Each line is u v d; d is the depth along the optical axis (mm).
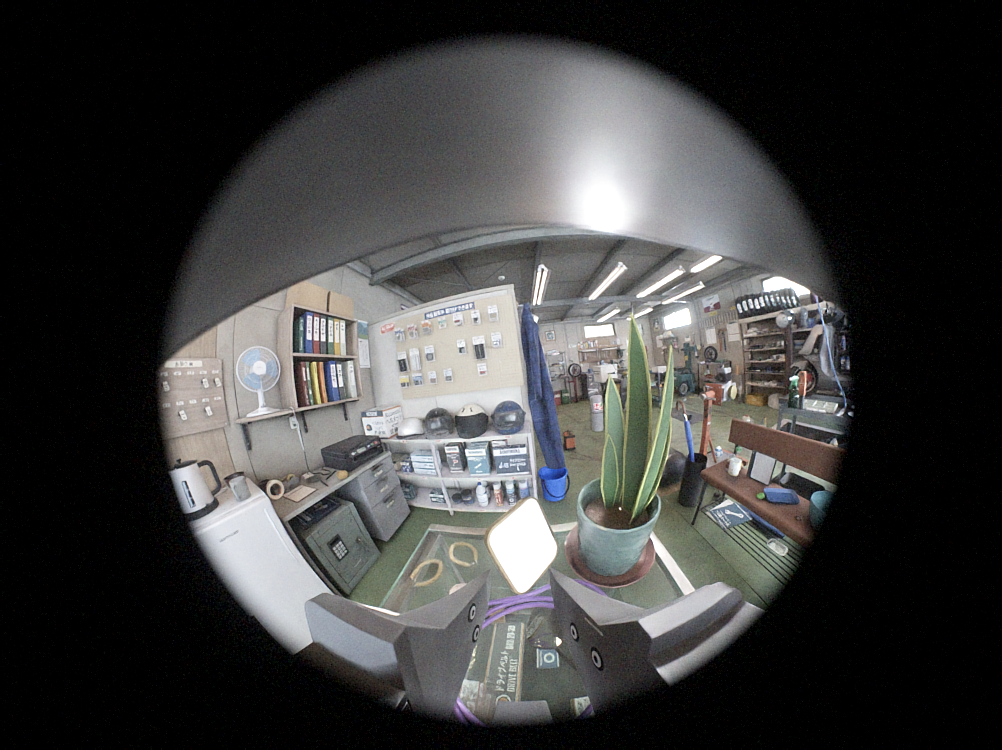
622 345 5265
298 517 514
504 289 1478
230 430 335
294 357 720
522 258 2133
